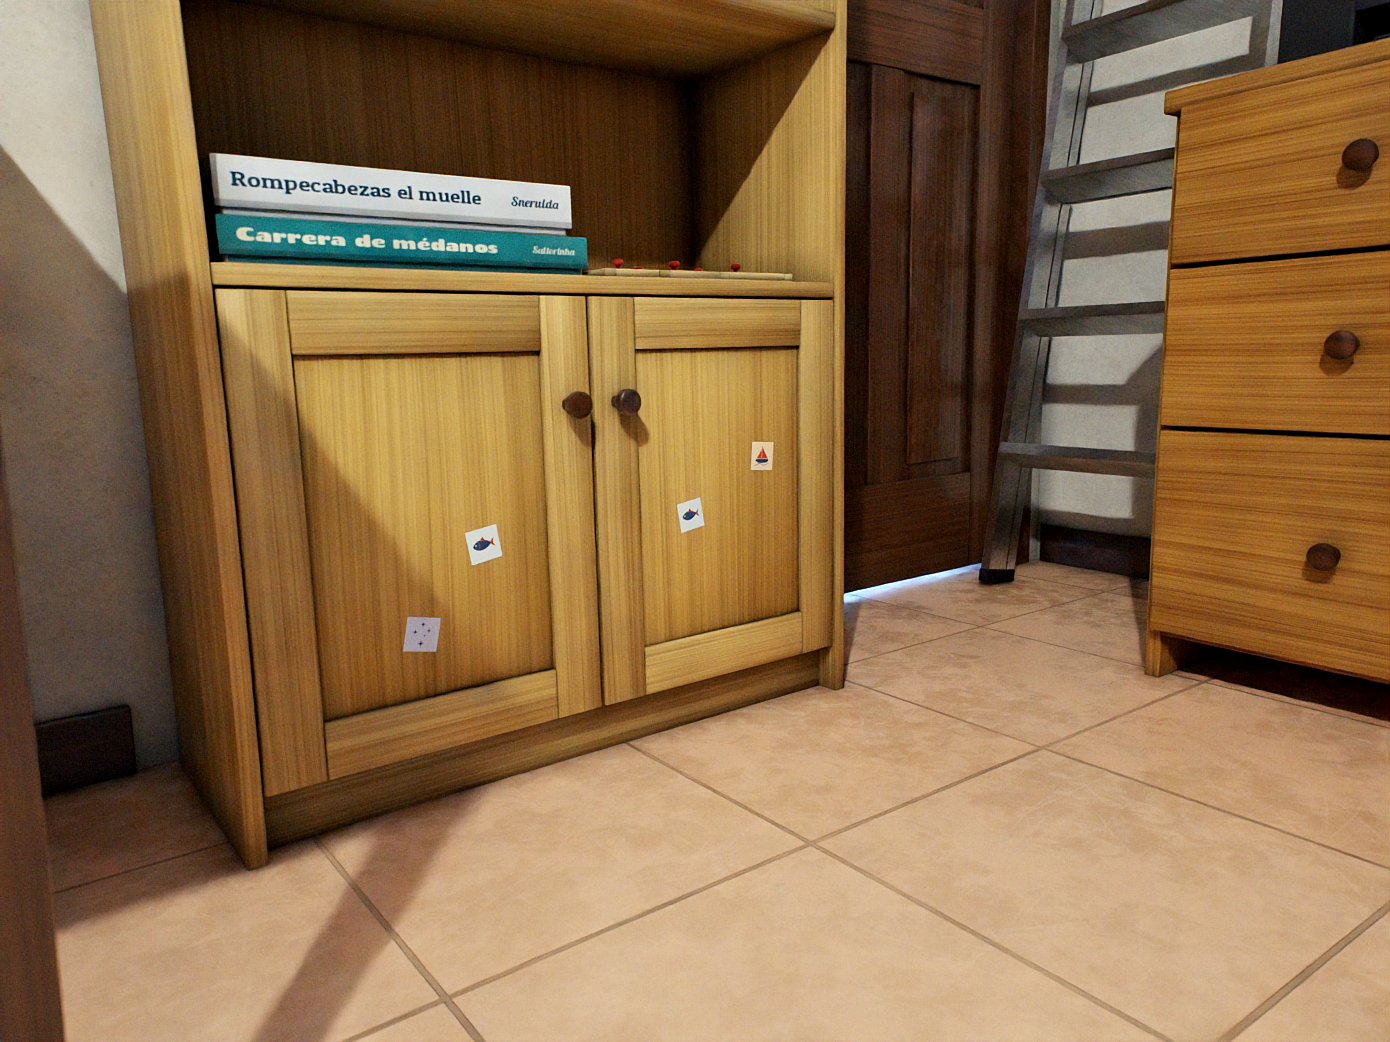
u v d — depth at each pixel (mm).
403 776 1017
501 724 1044
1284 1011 694
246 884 886
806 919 809
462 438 987
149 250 935
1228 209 1207
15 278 1022
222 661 896
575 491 1064
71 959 787
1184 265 1275
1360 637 1149
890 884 858
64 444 1062
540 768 1112
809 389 1247
